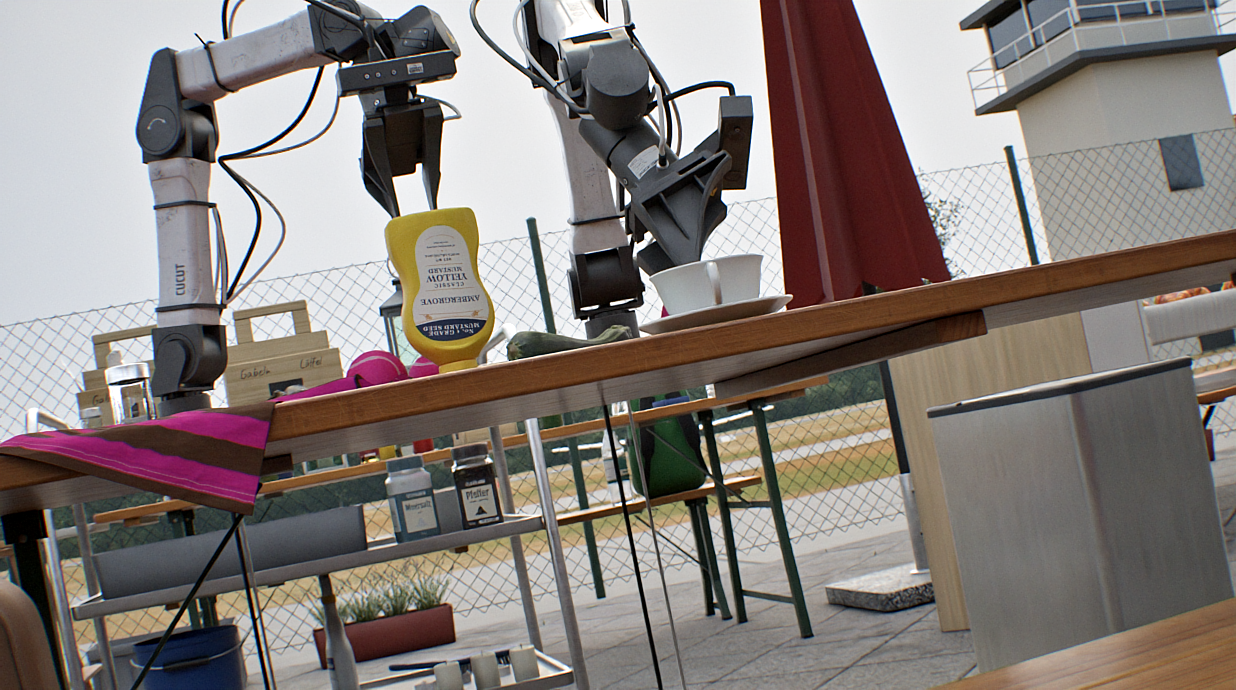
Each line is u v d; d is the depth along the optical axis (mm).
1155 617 2486
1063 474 2522
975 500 2752
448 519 3009
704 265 1264
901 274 4702
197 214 1680
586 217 1687
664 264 1375
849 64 4816
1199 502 2570
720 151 1386
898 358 4034
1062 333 3690
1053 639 2598
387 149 1578
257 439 1076
